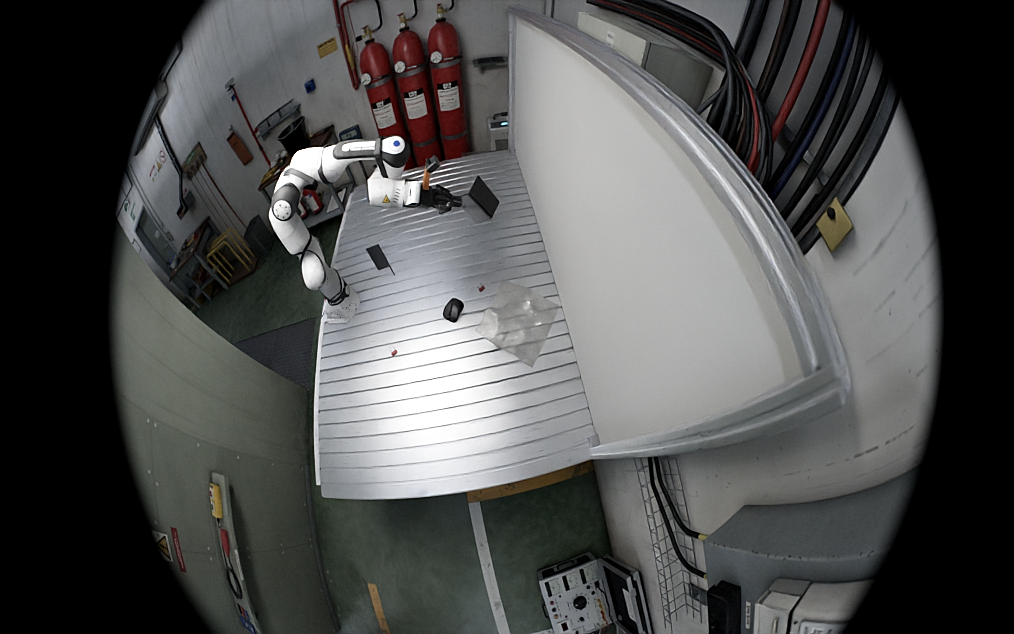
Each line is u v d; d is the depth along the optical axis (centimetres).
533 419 95.1
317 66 121.7
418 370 101.0
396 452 86.4
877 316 9.5
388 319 110.1
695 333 36.1
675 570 59.9
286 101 127.8
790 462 25.6
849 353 15.1
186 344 44.1
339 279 96.7
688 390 39.0
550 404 97.7
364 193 148.5
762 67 30.7
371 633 84.2
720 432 27.8
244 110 100.2
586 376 95.7
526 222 136.5
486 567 121.4
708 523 47.7
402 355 104.5
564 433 94.2
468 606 107.8
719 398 31.2
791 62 20.8
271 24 58.6
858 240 12.0
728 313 28.5
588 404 97.4
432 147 215.4
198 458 36.7
